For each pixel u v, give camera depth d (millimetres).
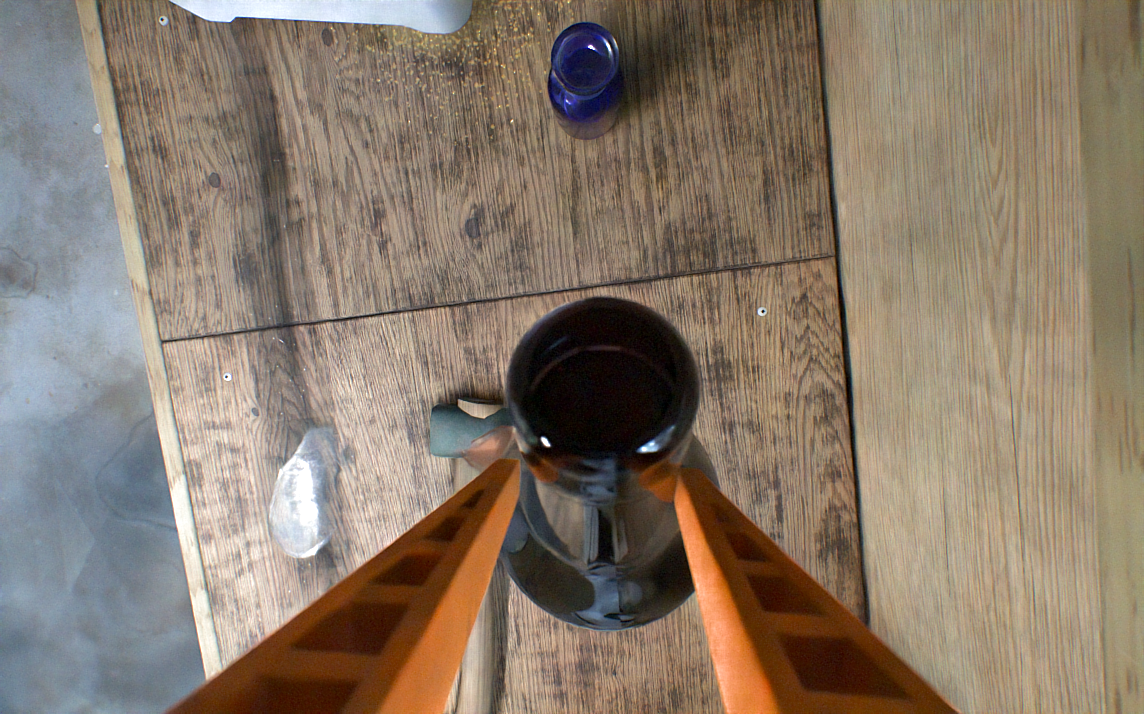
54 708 1607
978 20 294
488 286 507
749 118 479
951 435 361
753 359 498
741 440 505
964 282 331
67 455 1530
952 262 339
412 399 521
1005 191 290
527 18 483
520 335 509
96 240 1466
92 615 1571
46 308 1493
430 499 530
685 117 482
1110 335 93
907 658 457
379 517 535
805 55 471
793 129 477
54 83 1434
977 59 299
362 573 59
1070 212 253
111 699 1592
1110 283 92
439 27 472
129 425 1509
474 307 509
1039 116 263
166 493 1521
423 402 521
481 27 486
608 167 490
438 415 494
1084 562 268
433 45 489
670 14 475
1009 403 306
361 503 534
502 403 505
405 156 501
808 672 51
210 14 481
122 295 1476
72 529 1548
